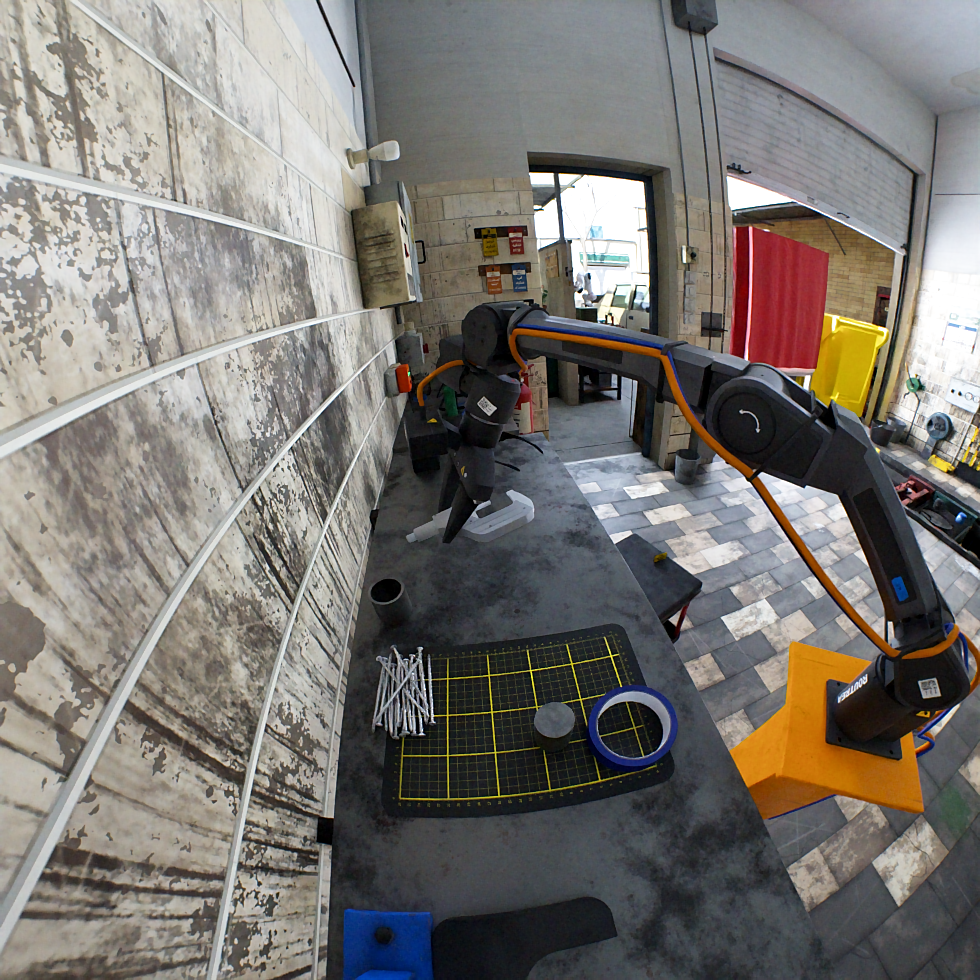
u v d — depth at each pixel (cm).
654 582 103.6
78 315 9.8
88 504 11.3
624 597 46.5
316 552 43.9
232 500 26.8
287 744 24.6
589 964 10.7
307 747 27.6
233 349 27.8
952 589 89.6
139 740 10.3
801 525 168.3
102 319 11.7
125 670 11.3
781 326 184.1
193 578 19.8
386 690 36.0
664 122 120.6
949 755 39.6
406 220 93.5
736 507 194.7
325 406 54.4
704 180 140.4
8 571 6.0
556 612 46.0
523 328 32.4
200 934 6.2
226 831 12.7
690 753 25.9
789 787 22.6
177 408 19.9
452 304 170.7
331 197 55.5
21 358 6.8
